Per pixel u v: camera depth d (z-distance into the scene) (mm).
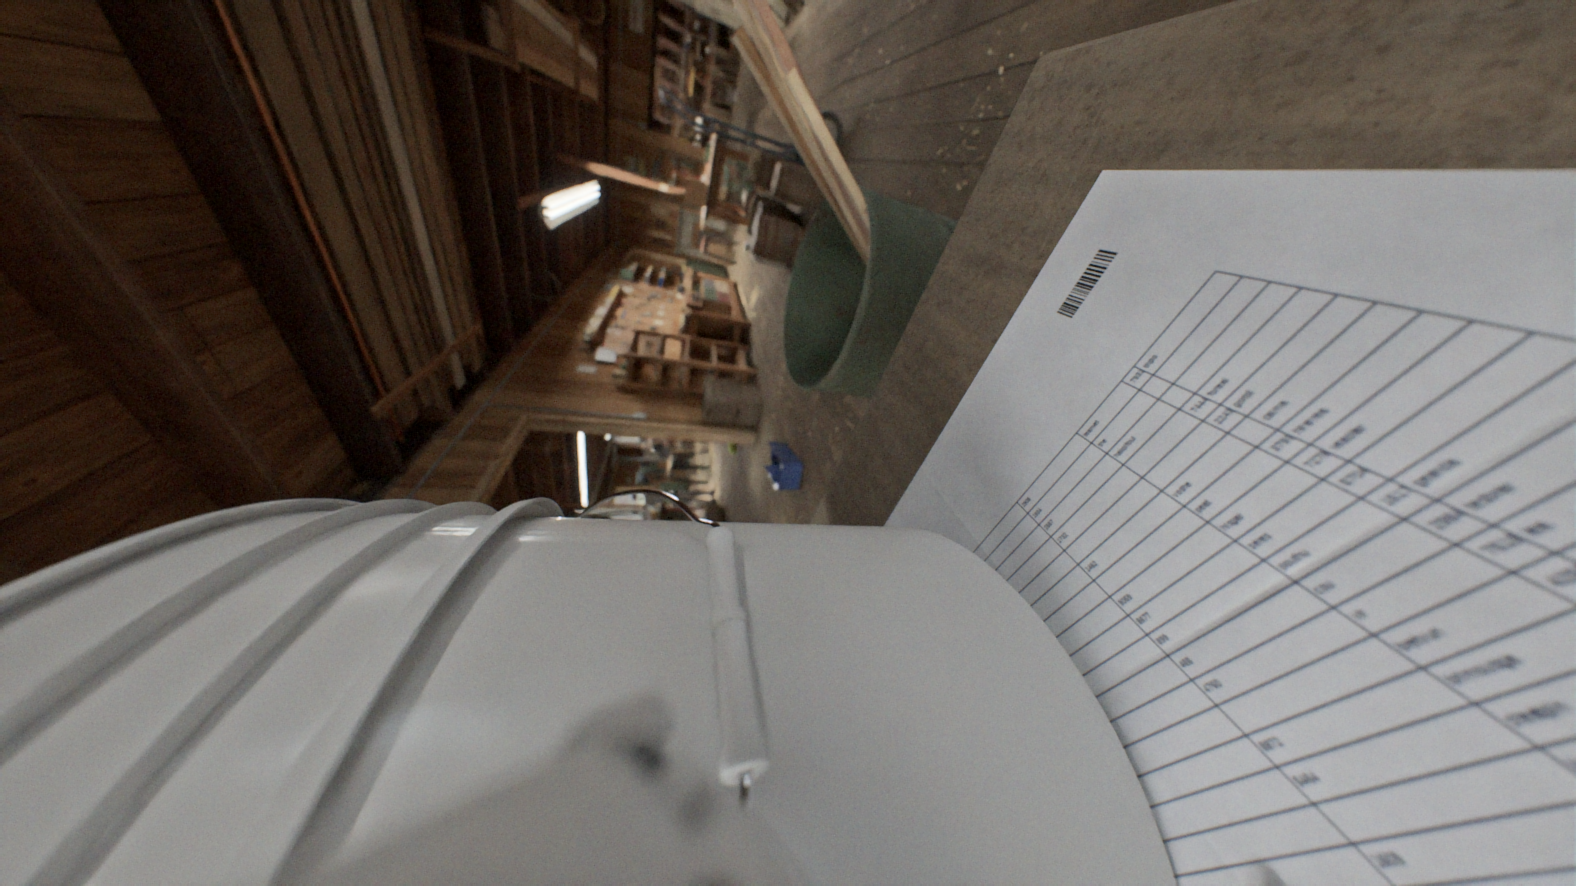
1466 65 100
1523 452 88
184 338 1397
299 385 1852
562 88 3929
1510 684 87
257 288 1610
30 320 1058
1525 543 87
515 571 136
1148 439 156
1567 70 88
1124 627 157
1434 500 98
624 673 114
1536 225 89
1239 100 141
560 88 3925
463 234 3094
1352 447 110
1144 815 139
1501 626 88
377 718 90
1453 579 94
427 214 2304
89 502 1206
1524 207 91
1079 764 140
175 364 1218
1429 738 95
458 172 2851
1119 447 166
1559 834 81
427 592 110
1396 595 101
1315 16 126
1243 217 136
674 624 131
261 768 79
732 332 4727
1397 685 100
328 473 2070
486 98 3054
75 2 1077
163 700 83
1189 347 147
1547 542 85
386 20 1859
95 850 67
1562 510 84
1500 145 95
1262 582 123
